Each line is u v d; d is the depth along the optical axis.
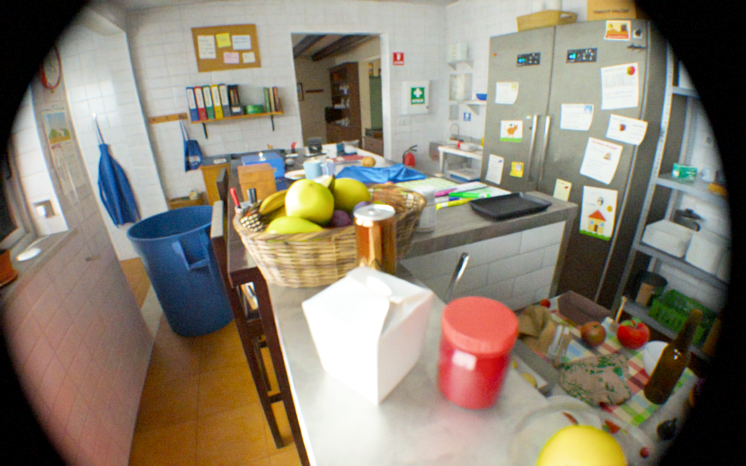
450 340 0.297
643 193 1.706
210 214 2.329
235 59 3.022
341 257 0.507
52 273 1.137
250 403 1.653
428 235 0.704
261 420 1.556
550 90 1.914
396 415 0.311
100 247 1.622
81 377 1.171
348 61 6.782
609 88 1.545
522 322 0.794
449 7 3.484
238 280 0.731
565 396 0.623
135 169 3.001
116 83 2.652
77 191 1.460
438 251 0.713
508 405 0.310
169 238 1.799
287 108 3.400
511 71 2.145
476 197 0.988
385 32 3.479
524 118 2.146
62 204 1.300
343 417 0.312
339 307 0.316
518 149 2.263
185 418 1.564
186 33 2.783
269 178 1.191
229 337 2.149
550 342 0.778
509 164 2.377
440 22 3.592
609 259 1.832
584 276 1.959
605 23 1.446
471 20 3.251
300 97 7.556
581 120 1.754
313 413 0.318
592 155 1.742
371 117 6.849
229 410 1.613
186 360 1.956
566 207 0.821
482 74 3.318
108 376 1.397
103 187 2.985
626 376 0.661
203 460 1.355
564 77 1.783
